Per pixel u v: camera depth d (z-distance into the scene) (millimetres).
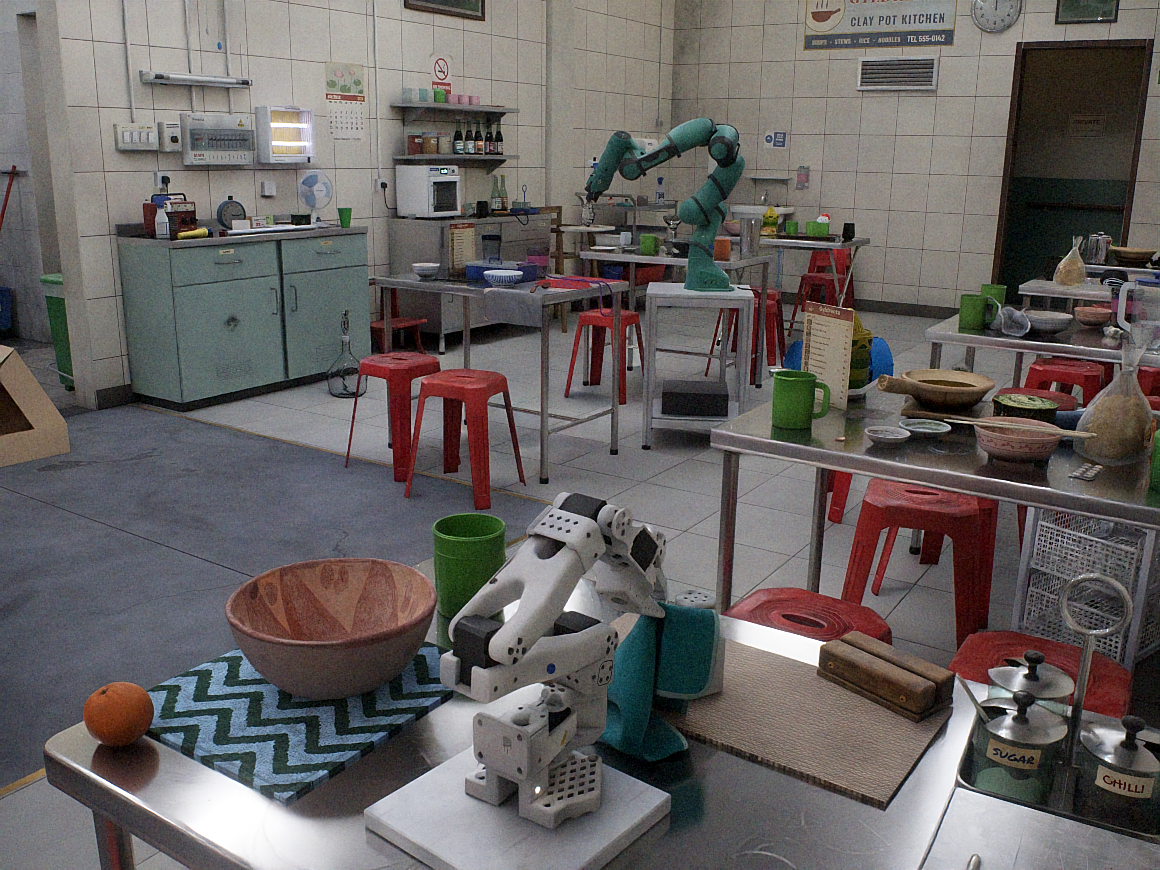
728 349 6944
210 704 959
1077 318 3294
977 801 724
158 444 4519
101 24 4780
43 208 6634
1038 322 3075
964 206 8160
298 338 5547
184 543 3384
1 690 2434
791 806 828
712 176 4293
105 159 4914
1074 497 1624
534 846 750
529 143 7701
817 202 8820
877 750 900
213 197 5466
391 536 3479
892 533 3011
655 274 8645
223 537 3443
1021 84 7823
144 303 5009
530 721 789
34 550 3298
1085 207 8824
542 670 756
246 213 5663
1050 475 1716
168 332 4950
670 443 4655
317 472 4158
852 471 1831
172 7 5075
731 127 4242
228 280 5128
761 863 759
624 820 782
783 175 8935
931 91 8106
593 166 4502
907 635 2804
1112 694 1601
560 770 818
